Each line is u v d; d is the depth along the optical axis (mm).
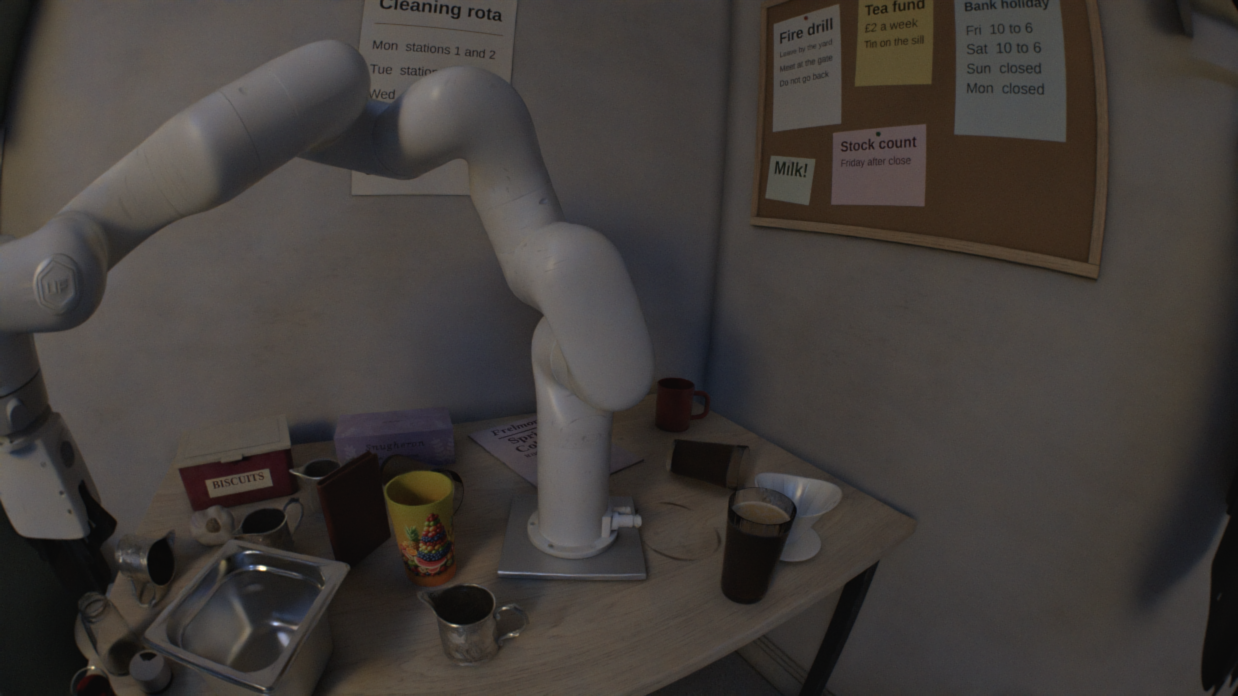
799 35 908
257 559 408
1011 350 640
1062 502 559
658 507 742
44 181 453
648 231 1130
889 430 859
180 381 699
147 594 389
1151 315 429
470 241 931
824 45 859
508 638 468
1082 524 524
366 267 842
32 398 186
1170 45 296
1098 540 495
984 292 674
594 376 473
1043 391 593
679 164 1124
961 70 627
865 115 815
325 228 785
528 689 405
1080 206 504
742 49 1072
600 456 588
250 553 405
